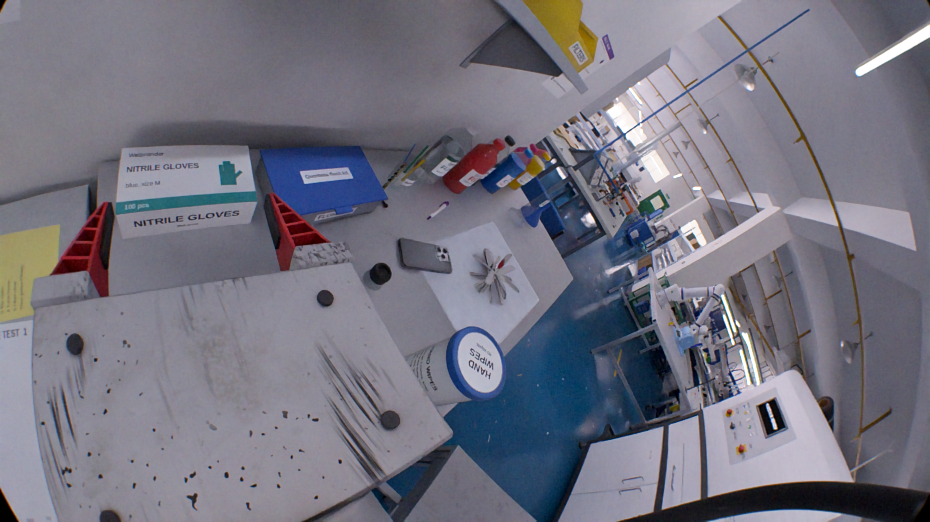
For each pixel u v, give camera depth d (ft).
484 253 2.926
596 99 4.397
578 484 5.416
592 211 7.958
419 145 3.103
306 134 1.979
